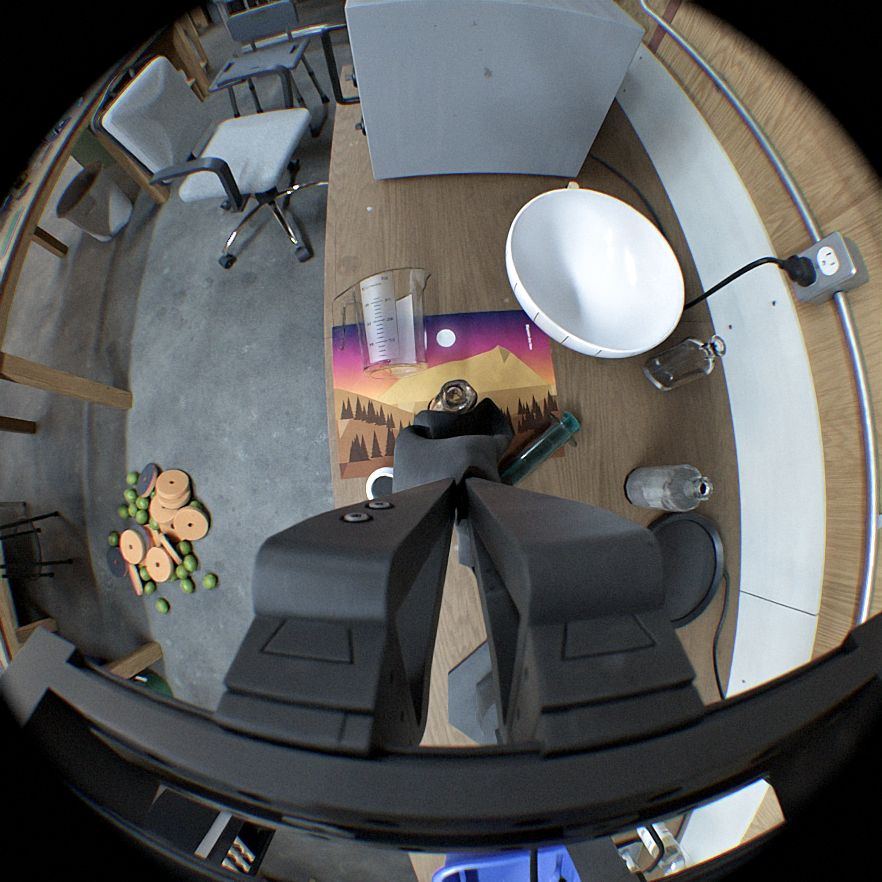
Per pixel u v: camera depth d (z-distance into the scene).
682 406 0.521
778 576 0.415
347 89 0.549
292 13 0.828
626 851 0.454
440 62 0.293
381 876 1.219
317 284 1.433
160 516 1.239
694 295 0.537
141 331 1.392
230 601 1.332
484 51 0.276
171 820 0.808
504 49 0.272
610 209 0.438
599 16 0.202
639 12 0.400
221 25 1.626
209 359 1.396
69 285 1.392
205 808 0.961
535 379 0.514
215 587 1.333
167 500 1.235
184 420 1.375
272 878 1.168
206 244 1.432
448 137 0.433
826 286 0.258
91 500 1.325
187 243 1.430
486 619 0.084
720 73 0.282
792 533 0.393
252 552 1.351
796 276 0.276
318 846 1.228
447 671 0.482
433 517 0.080
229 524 1.355
